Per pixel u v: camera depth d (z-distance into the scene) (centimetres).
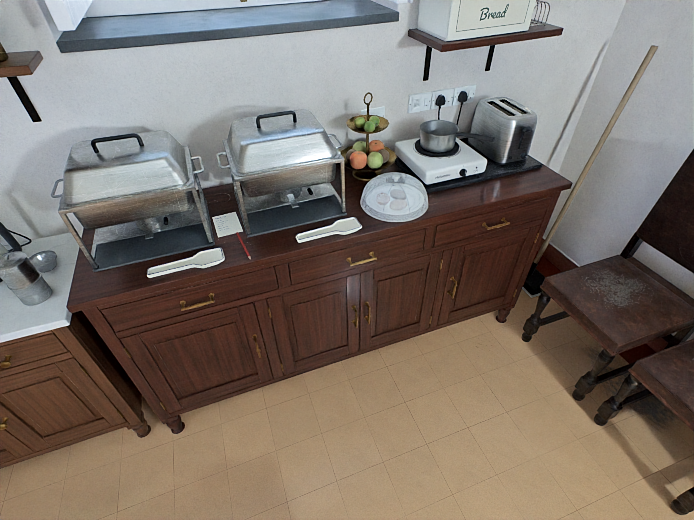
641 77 176.3
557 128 208.1
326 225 137.9
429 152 156.6
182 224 132.8
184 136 144.7
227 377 159.9
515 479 157.2
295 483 157.2
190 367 148.4
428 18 140.0
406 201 145.0
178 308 128.2
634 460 162.2
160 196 115.9
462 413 177.5
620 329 155.0
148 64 127.4
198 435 172.3
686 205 158.6
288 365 169.1
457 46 133.4
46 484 159.5
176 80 132.8
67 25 101.4
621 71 183.6
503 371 193.2
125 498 154.8
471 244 161.2
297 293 143.3
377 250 143.9
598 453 164.3
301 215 141.3
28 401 136.3
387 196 136.8
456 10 127.9
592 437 169.1
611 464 161.1
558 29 143.2
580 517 147.6
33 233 147.9
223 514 149.9
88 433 156.9
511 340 206.9
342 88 154.1
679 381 138.0
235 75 138.0
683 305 163.9
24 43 114.5
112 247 129.4
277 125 127.6
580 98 200.8
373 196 139.1
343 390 186.8
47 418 144.4
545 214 166.1
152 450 168.1
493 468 160.2
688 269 163.4
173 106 137.4
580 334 209.2
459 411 178.2
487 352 201.5
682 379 138.4
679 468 160.0
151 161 111.3
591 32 178.7
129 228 131.6
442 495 153.2
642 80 176.2
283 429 173.4
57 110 126.8
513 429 171.9
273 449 167.1
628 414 176.5
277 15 141.4
